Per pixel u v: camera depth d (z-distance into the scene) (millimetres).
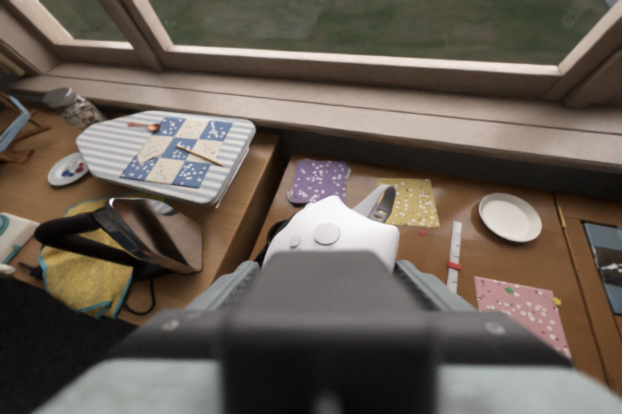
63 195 550
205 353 51
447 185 493
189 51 622
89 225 268
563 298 367
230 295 108
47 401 979
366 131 482
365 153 662
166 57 653
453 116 483
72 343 1088
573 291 371
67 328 1125
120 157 490
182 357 50
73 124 605
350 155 689
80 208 484
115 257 357
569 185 564
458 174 636
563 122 448
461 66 481
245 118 543
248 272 134
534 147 423
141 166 470
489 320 60
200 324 61
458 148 448
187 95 609
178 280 418
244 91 596
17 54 684
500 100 495
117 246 459
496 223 437
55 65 765
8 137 549
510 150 425
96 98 642
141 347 53
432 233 442
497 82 479
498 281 388
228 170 446
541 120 455
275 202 510
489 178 617
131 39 608
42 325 1143
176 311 68
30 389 1007
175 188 433
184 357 50
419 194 488
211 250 443
